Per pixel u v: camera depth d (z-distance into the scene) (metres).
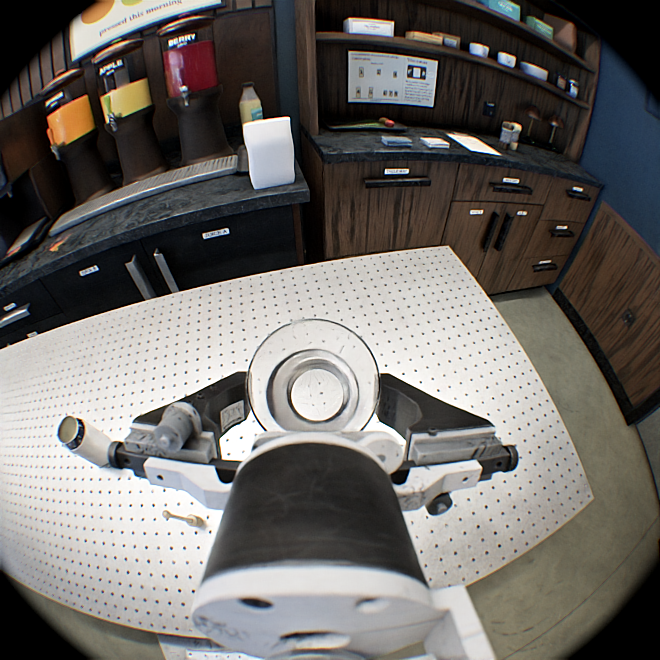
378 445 0.092
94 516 0.355
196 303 0.664
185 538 0.361
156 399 0.513
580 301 1.449
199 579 0.320
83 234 0.644
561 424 0.457
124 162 0.741
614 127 0.740
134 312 0.654
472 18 0.667
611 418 1.134
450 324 0.615
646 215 0.782
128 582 0.290
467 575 0.317
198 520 0.367
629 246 0.968
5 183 0.423
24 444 0.411
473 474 0.102
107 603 0.249
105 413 0.487
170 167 0.877
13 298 0.611
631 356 1.069
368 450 0.091
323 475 0.069
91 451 0.375
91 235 0.631
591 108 0.804
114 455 0.098
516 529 0.352
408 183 0.907
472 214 1.097
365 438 0.095
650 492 0.777
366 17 0.703
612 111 0.689
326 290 0.679
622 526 0.732
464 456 0.109
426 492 0.094
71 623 0.456
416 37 0.666
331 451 0.081
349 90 0.986
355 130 0.963
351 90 0.987
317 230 1.203
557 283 1.635
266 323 0.623
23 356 0.567
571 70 0.753
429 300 0.658
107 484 0.399
